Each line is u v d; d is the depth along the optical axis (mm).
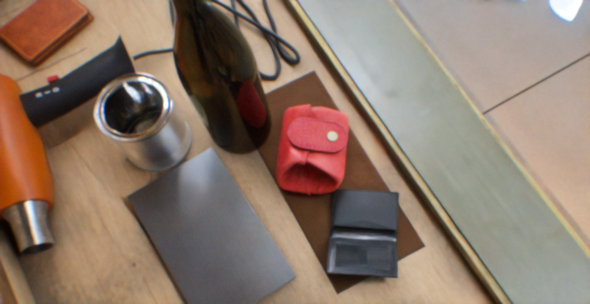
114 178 613
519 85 1662
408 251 575
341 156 573
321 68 655
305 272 571
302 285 566
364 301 559
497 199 571
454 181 579
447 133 598
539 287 539
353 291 563
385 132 604
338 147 563
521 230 559
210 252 573
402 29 646
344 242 574
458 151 590
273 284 559
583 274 542
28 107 589
